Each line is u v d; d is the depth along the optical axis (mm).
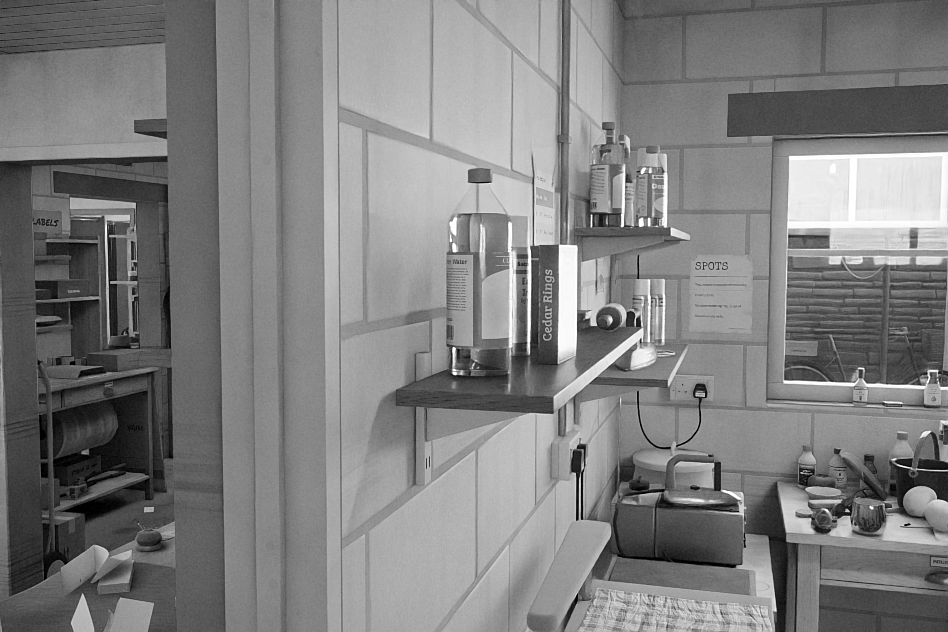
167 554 2294
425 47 1181
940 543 2461
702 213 3151
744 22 3071
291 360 921
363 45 987
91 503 6034
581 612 1879
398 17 1086
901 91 2947
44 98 3874
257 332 917
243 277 931
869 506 2512
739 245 3123
